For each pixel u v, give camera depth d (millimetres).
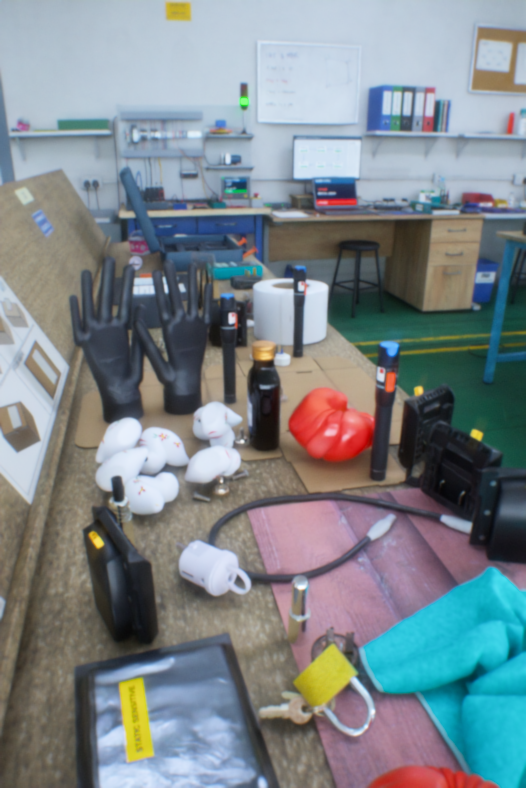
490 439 2461
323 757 371
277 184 4430
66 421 778
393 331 3900
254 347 710
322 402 688
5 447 611
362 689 384
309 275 4783
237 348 1128
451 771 308
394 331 3900
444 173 4672
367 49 4165
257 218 3826
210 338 1161
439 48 4265
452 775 305
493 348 2950
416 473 703
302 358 1075
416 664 413
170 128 3894
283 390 935
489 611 452
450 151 4608
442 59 4302
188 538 587
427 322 4103
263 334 1164
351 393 923
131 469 636
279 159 4358
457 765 361
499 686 382
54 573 536
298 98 4196
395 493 658
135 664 399
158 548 572
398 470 704
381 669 419
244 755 337
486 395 2898
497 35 4298
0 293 849
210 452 642
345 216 3840
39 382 806
